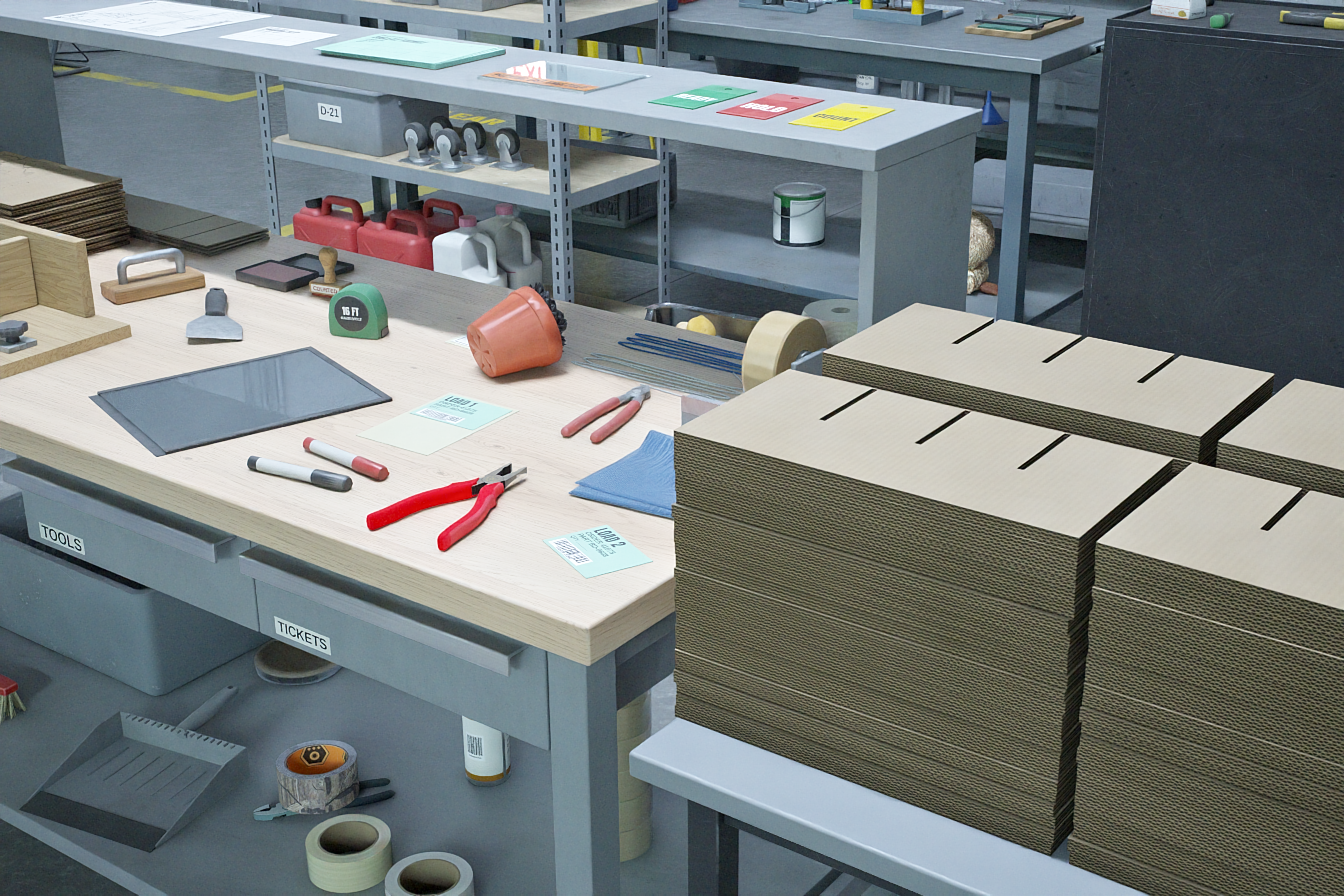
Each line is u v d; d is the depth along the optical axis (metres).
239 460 2.087
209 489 2.011
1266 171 4.089
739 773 1.689
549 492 1.996
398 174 4.811
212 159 7.100
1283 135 4.041
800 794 1.656
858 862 1.591
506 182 4.626
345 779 2.560
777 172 6.840
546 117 2.212
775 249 5.098
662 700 3.248
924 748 1.609
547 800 2.604
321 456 2.096
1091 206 4.370
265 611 2.071
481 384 2.312
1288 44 3.972
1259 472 1.615
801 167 6.909
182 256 2.691
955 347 1.871
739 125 2.063
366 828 2.474
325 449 2.082
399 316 2.569
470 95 2.276
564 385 2.306
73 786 2.642
